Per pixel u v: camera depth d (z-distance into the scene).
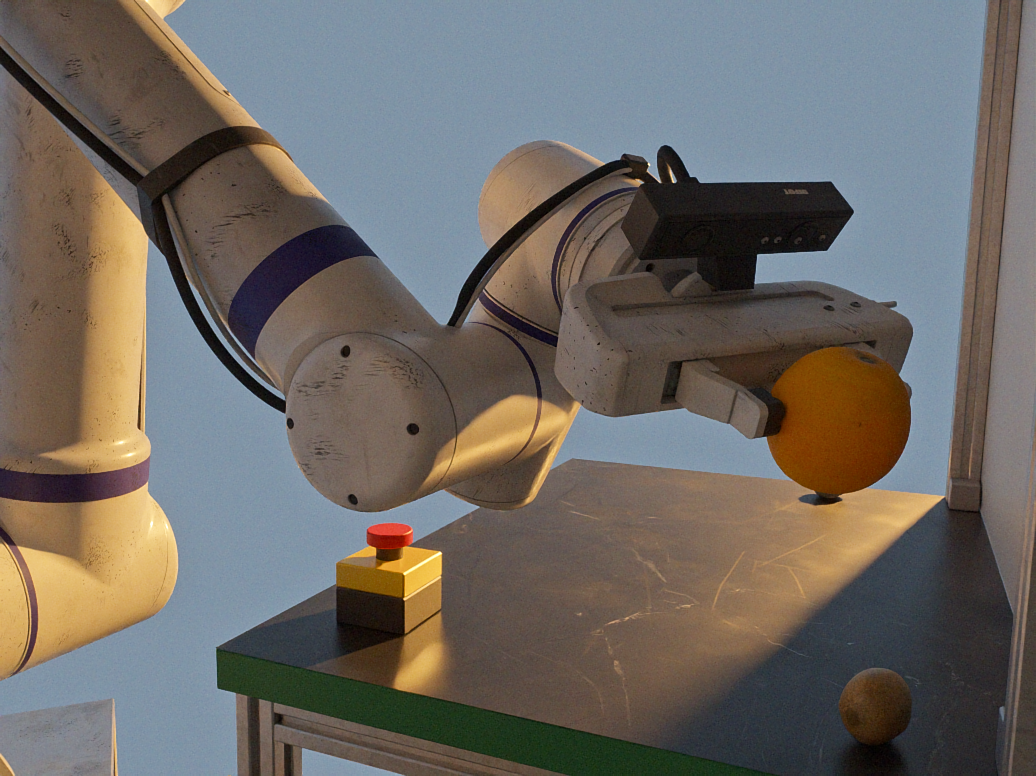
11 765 0.912
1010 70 1.157
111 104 0.547
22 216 0.781
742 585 0.894
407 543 0.779
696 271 0.530
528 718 0.619
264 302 0.510
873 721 0.573
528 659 0.714
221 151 0.532
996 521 1.010
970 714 0.636
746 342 0.447
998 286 1.181
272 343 0.512
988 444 1.158
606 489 1.285
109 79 0.549
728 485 1.323
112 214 0.805
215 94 0.563
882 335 0.484
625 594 0.863
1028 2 1.078
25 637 0.798
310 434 0.495
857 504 1.225
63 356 0.808
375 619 0.764
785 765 0.565
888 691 0.578
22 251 0.786
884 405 0.396
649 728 0.608
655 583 0.896
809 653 0.735
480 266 0.540
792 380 0.416
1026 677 0.493
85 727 0.989
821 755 0.578
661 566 0.949
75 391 0.819
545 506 1.185
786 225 0.469
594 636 0.762
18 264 0.789
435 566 0.799
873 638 0.768
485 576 0.907
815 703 0.649
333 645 0.734
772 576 0.923
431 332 0.515
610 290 0.472
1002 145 1.170
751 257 0.483
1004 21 1.161
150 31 0.572
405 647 0.732
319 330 0.497
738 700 0.651
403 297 0.525
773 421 0.409
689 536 1.060
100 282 0.810
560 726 0.611
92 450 0.837
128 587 0.893
